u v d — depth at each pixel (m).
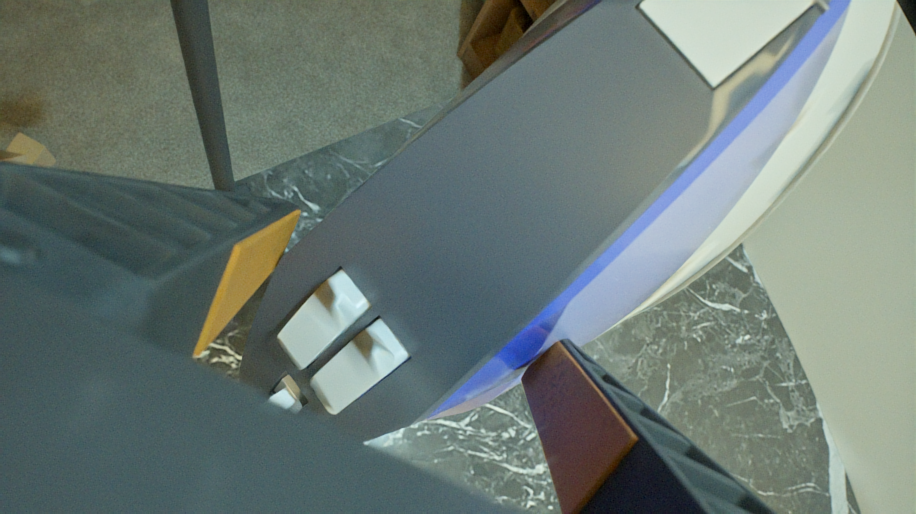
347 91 1.399
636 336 0.611
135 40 1.320
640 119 0.079
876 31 0.081
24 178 0.059
